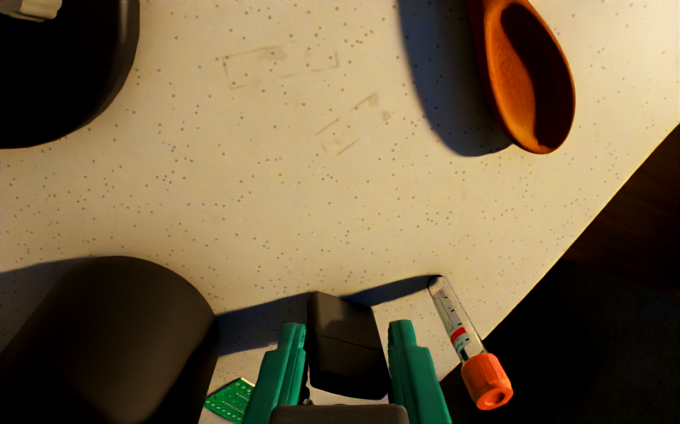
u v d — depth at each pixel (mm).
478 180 171
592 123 160
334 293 198
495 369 133
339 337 170
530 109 146
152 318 145
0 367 112
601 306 1037
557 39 139
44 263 173
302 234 178
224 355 216
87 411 103
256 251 180
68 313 131
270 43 134
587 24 137
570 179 175
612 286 1029
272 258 183
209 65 135
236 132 150
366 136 156
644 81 151
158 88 137
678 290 500
